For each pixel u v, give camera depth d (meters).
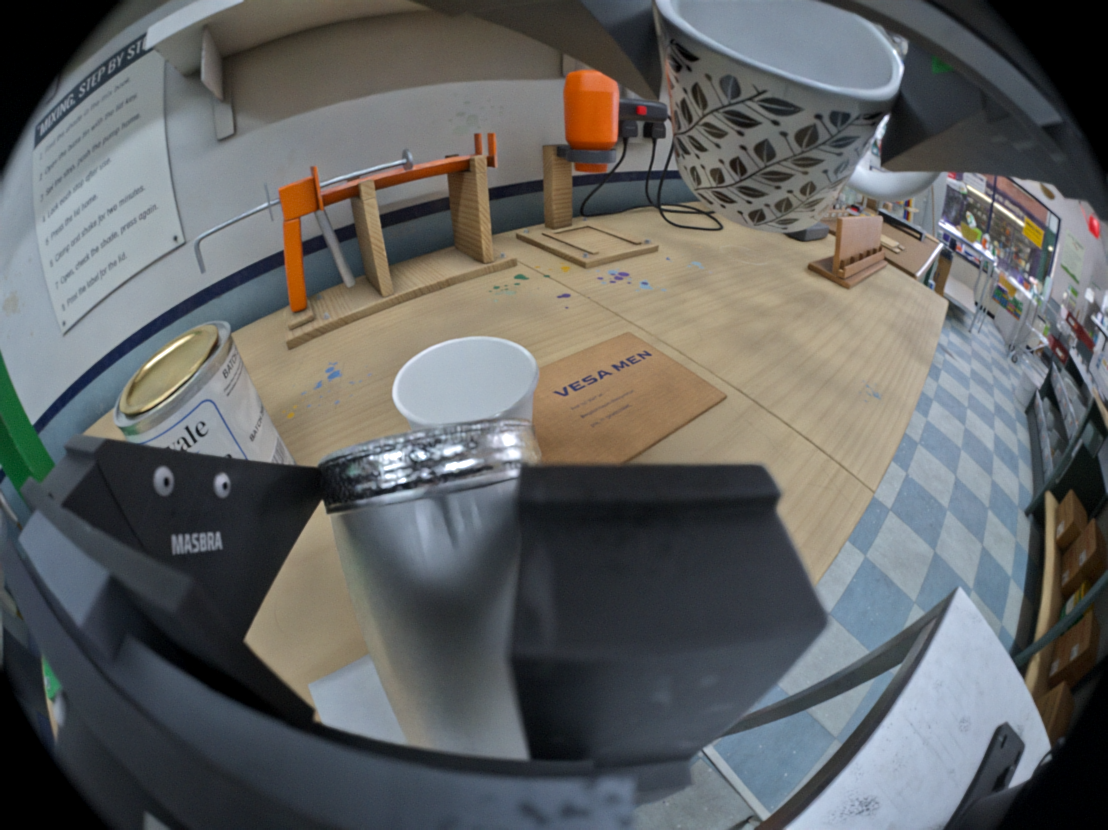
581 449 0.298
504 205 0.682
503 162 0.627
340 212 0.519
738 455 0.295
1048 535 0.676
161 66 0.152
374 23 0.339
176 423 0.162
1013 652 0.553
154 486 0.054
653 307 0.466
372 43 0.364
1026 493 1.101
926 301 0.579
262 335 0.467
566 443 0.303
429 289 0.505
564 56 0.533
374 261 0.444
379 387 0.365
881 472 0.272
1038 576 0.721
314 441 0.314
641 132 0.697
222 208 0.388
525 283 0.518
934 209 2.073
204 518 0.070
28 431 0.118
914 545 1.093
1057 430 1.058
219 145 0.325
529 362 0.232
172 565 0.056
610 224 0.723
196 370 0.176
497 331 0.429
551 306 0.468
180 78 0.199
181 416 0.163
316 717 0.155
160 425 0.153
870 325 0.464
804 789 0.129
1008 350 2.407
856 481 0.268
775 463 0.287
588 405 0.333
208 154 0.321
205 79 0.168
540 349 0.402
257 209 0.344
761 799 0.599
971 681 0.116
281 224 0.468
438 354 0.247
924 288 0.642
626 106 0.483
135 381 0.173
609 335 0.419
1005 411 1.637
